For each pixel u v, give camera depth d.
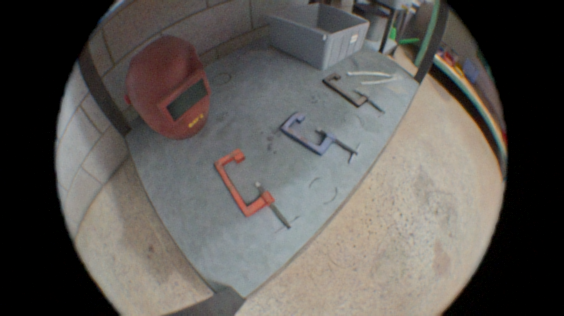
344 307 0.479
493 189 0.627
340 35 0.541
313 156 0.484
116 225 0.581
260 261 0.364
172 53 0.315
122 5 0.246
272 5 0.802
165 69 0.310
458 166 0.736
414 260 0.538
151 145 0.498
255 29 0.871
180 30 0.577
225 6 0.636
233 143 0.500
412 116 0.886
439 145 0.800
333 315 0.466
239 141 0.503
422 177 0.713
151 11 0.400
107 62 0.387
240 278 0.344
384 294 0.486
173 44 0.319
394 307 0.445
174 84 0.338
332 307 0.483
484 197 0.617
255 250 0.376
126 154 0.733
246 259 0.365
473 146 0.809
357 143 0.503
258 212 0.417
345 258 0.574
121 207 0.627
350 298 0.496
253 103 0.567
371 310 0.457
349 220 0.640
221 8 0.631
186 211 0.411
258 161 0.476
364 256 0.571
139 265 0.513
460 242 0.526
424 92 1.008
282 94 0.585
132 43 0.439
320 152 0.471
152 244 0.569
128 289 0.433
